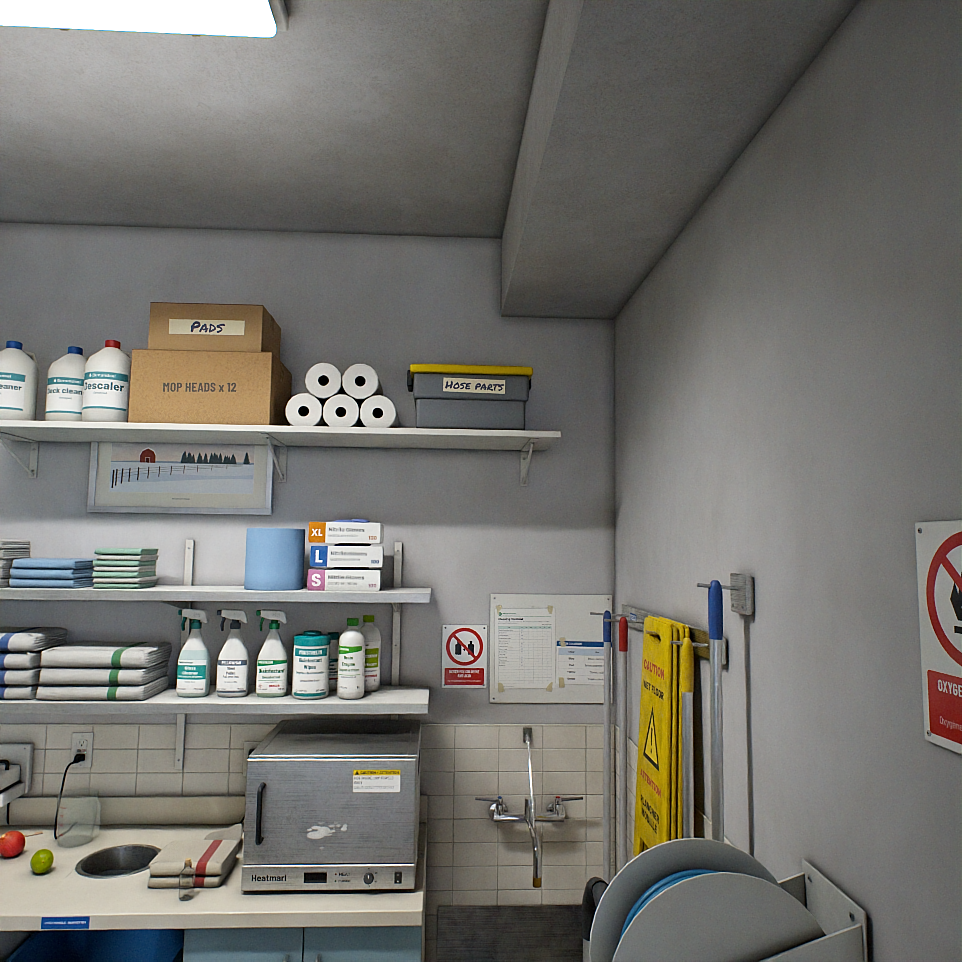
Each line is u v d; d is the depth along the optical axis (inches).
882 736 41.06
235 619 93.27
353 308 106.18
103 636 100.14
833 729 46.16
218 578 101.63
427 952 98.22
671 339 80.37
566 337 107.36
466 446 101.95
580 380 106.85
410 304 106.66
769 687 55.17
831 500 46.85
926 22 38.32
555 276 90.95
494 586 103.42
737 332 62.32
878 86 42.50
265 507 102.10
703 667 68.98
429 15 62.77
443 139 81.95
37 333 103.58
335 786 79.55
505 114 77.05
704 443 69.71
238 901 76.79
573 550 104.46
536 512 104.71
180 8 58.52
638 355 93.87
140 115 78.05
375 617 102.19
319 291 106.17
